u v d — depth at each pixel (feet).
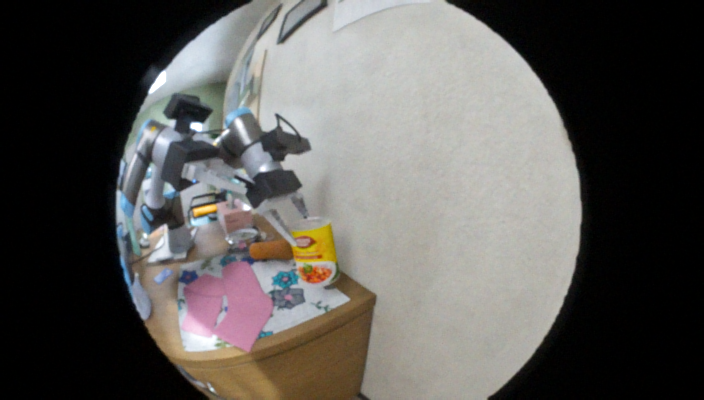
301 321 1.012
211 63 5.789
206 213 5.673
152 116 5.634
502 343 0.550
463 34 0.423
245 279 1.334
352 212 1.326
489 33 0.254
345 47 1.032
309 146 1.169
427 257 0.928
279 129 0.848
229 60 6.486
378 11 0.693
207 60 5.157
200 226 2.365
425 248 0.931
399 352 1.189
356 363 1.437
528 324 0.433
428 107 0.758
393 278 1.137
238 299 1.098
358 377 1.604
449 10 0.324
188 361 0.435
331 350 1.138
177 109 0.422
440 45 0.568
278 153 0.992
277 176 1.013
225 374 0.618
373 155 1.087
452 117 0.684
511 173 0.539
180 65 3.418
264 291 1.246
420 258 0.963
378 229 1.167
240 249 1.696
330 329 1.063
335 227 1.519
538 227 0.460
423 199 0.895
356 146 1.177
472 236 0.724
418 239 0.956
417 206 0.929
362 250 1.318
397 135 0.932
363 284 1.379
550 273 0.382
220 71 7.437
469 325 0.745
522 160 0.484
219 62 6.171
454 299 0.821
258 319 0.967
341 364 1.283
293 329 0.947
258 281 1.350
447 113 0.696
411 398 1.122
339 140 1.291
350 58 1.031
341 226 1.455
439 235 0.858
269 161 0.998
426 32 0.578
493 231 0.642
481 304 0.696
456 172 0.737
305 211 1.270
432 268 0.912
